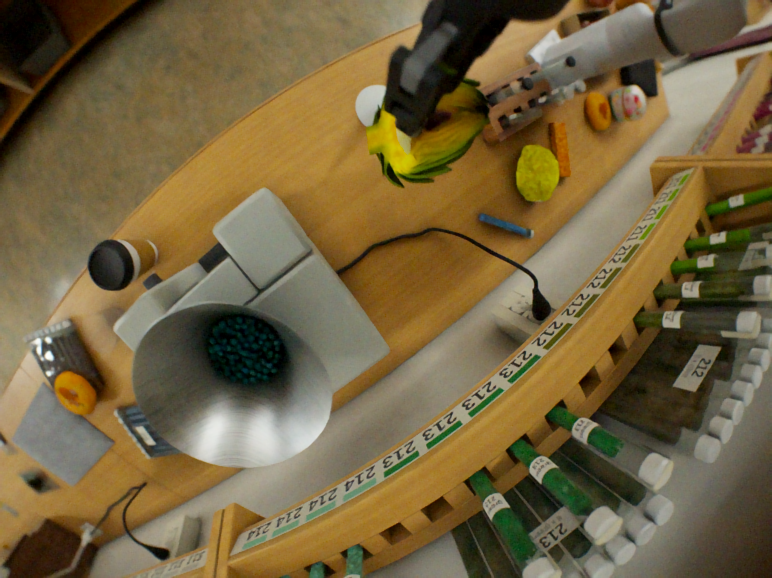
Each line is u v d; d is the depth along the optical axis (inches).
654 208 8.57
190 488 19.66
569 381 7.21
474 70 15.24
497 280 20.43
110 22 27.25
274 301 9.93
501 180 18.09
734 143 7.52
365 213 16.62
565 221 20.66
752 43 18.18
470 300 20.31
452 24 3.52
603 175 20.51
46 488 15.80
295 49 39.44
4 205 31.47
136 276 11.64
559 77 15.36
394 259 17.91
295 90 13.49
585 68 13.08
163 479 18.75
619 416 6.47
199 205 14.14
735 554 2.60
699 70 24.44
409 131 7.20
